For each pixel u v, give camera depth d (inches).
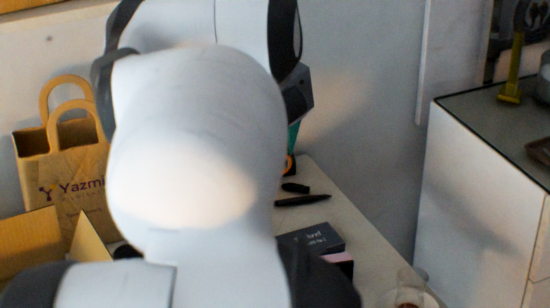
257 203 19.05
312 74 69.55
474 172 69.88
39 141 60.04
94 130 61.31
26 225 50.50
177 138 18.40
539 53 78.65
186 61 21.63
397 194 80.55
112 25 30.33
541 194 62.38
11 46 57.37
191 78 20.42
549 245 64.09
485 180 68.68
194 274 18.17
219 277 18.06
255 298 17.70
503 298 69.85
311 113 71.44
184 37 30.26
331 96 71.49
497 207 67.94
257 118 20.12
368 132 75.20
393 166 78.54
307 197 66.09
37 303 17.70
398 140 77.23
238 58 22.37
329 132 73.28
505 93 73.27
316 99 70.96
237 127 19.19
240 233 18.75
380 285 58.34
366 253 61.26
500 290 70.02
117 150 19.14
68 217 59.57
